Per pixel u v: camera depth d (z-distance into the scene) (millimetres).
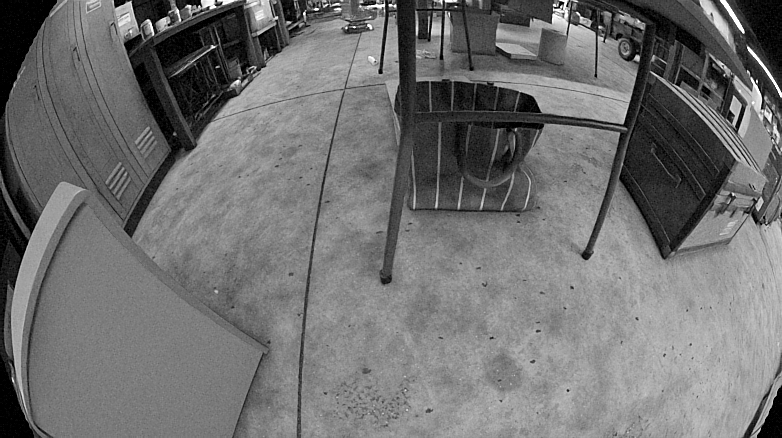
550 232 795
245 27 1734
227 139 1326
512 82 1501
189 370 377
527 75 1599
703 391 344
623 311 605
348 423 526
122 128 799
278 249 831
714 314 485
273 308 710
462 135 592
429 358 611
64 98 328
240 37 1872
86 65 397
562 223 813
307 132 1237
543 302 663
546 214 840
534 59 1864
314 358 624
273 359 623
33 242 125
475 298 692
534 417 491
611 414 443
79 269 166
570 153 1036
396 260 779
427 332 650
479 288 708
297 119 1337
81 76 393
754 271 471
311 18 2376
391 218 566
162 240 906
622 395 464
